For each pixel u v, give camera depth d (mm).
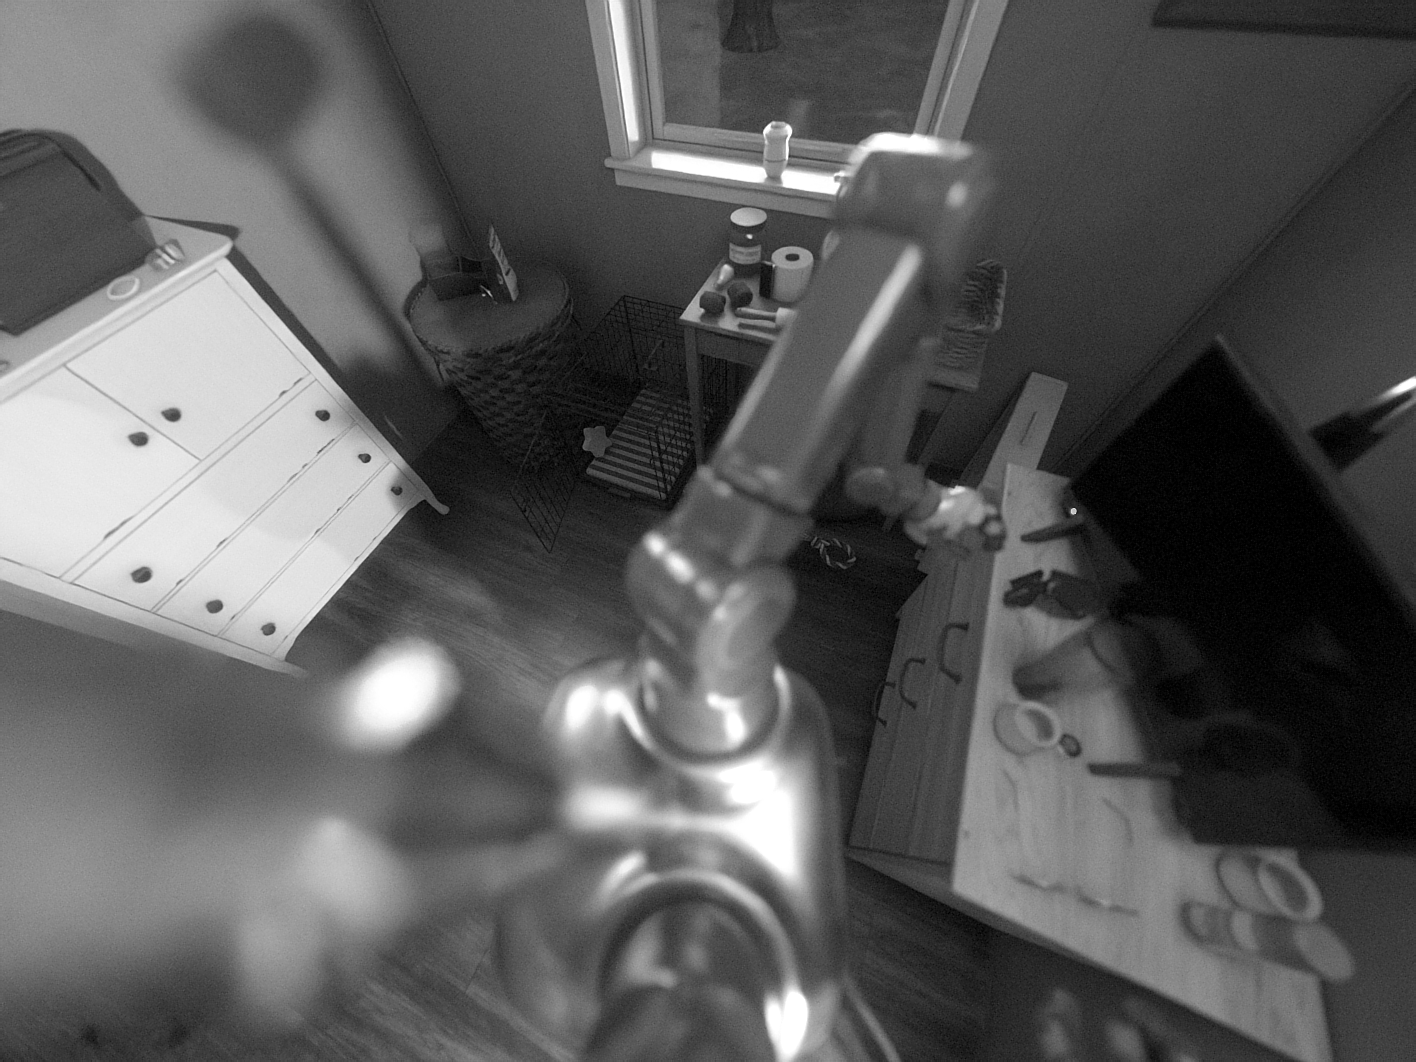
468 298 1660
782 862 444
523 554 1856
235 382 1188
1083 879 626
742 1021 316
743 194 1451
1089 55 978
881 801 1104
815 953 416
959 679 875
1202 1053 665
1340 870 587
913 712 1082
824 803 484
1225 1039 644
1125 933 596
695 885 414
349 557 1633
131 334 1000
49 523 979
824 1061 1101
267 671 65
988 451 1508
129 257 1023
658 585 388
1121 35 943
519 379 1663
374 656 89
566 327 1715
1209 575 595
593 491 2002
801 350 355
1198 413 623
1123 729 717
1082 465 1587
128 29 1071
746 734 461
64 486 982
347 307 1680
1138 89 988
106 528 1059
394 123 1630
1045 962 1004
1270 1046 545
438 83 1573
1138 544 704
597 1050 315
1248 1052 615
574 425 1978
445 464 2121
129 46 1080
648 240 1717
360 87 1508
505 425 1841
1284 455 520
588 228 1778
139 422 1053
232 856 55
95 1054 1166
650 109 1493
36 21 966
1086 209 1169
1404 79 856
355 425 1506
